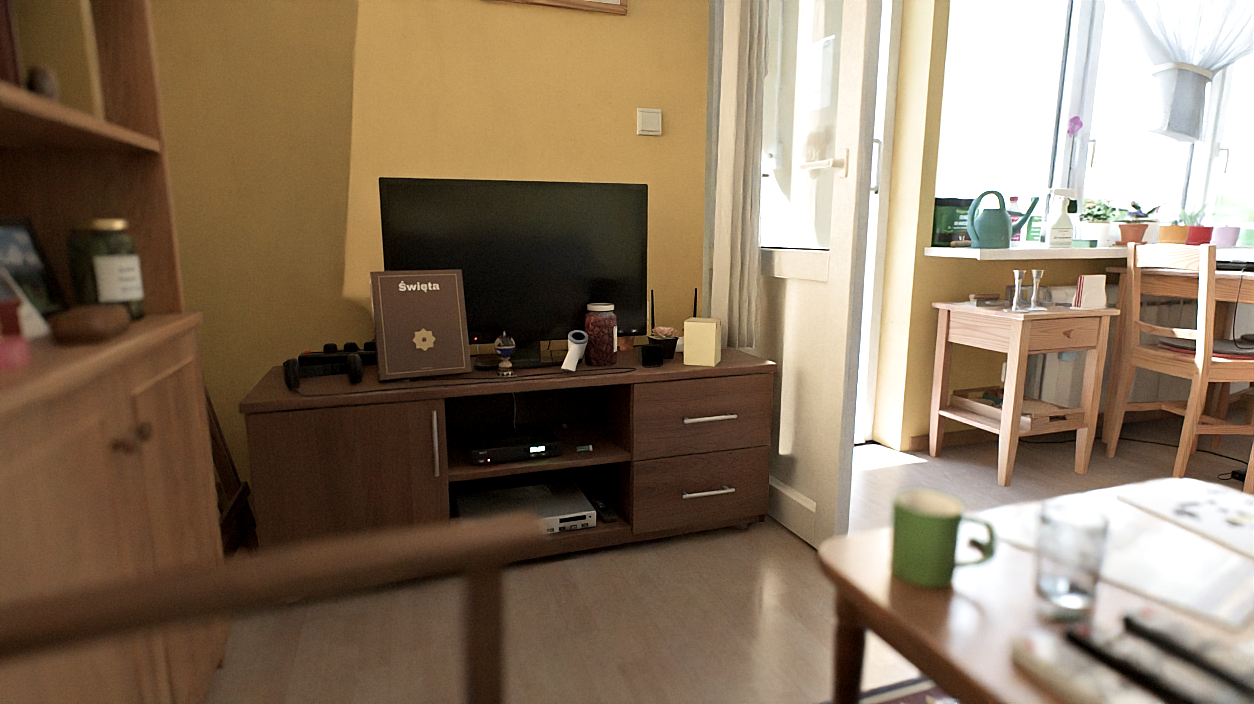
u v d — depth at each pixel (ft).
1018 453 8.682
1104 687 1.931
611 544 5.924
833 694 2.978
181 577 1.722
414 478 5.175
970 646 2.225
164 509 3.363
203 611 1.659
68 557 2.411
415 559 1.853
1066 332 7.402
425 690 4.197
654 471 5.862
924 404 8.758
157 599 1.627
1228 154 10.335
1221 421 7.702
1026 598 2.516
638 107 6.828
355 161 6.047
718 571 5.667
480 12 6.184
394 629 4.838
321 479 4.948
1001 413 7.843
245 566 1.772
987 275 8.746
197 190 5.683
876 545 2.939
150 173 3.819
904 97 8.321
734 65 5.970
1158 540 2.962
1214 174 10.537
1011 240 8.417
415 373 5.340
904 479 7.769
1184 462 7.526
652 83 6.835
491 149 6.420
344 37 5.854
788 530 6.444
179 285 3.966
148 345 3.206
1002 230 7.745
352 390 5.043
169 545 3.403
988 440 9.183
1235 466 8.211
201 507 3.949
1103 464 8.276
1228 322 9.363
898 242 8.560
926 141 8.073
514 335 5.990
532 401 6.776
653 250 7.143
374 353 5.965
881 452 8.715
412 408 5.080
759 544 6.155
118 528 2.812
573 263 6.064
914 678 4.295
